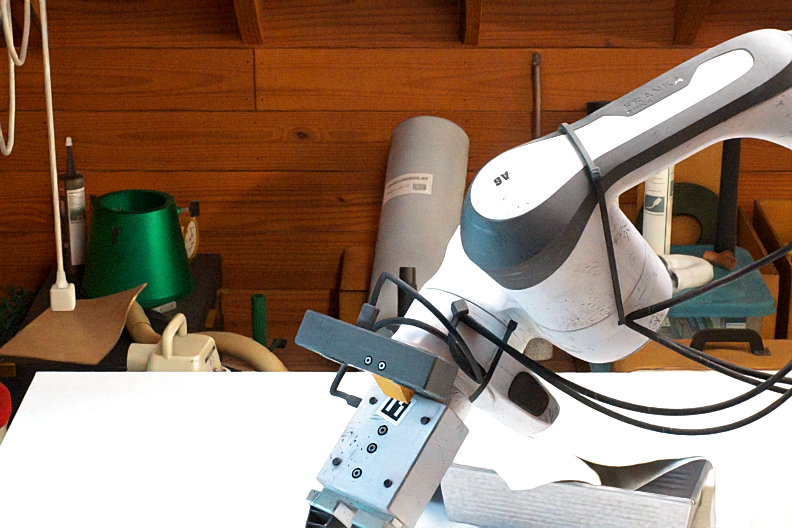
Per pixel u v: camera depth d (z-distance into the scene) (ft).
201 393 7.041
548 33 12.766
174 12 12.732
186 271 12.299
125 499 6.205
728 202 11.028
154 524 6.036
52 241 13.333
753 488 6.279
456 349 4.140
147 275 12.049
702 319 10.736
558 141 3.940
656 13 12.711
